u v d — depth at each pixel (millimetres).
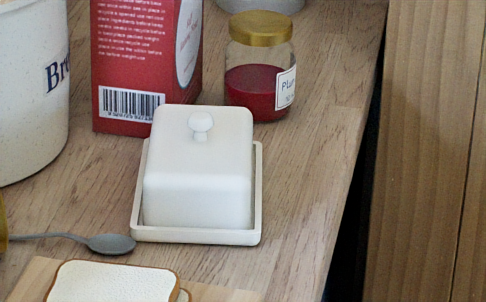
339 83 1495
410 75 1532
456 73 1520
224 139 1243
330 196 1284
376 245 1650
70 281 1068
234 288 1113
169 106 1297
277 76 1378
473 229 1612
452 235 1622
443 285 1659
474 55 1505
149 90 1342
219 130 1258
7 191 1273
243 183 1184
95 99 1360
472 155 1565
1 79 1217
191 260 1182
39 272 1123
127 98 1352
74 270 1081
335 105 1448
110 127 1372
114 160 1331
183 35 1348
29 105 1252
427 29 1501
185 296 1078
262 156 1347
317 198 1280
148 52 1322
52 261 1138
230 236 1195
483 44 1499
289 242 1212
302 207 1265
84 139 1366
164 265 1174
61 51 1283
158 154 1215
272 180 1306
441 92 1535
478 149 1560
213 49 1561
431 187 1596
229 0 1647
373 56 1559
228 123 1270
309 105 1446
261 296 1108
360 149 2033
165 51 1317
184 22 1345
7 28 1201
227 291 1108
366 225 2228
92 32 1325
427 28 1501
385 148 1583
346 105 1449
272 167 1328
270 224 1237
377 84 2101
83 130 1382
